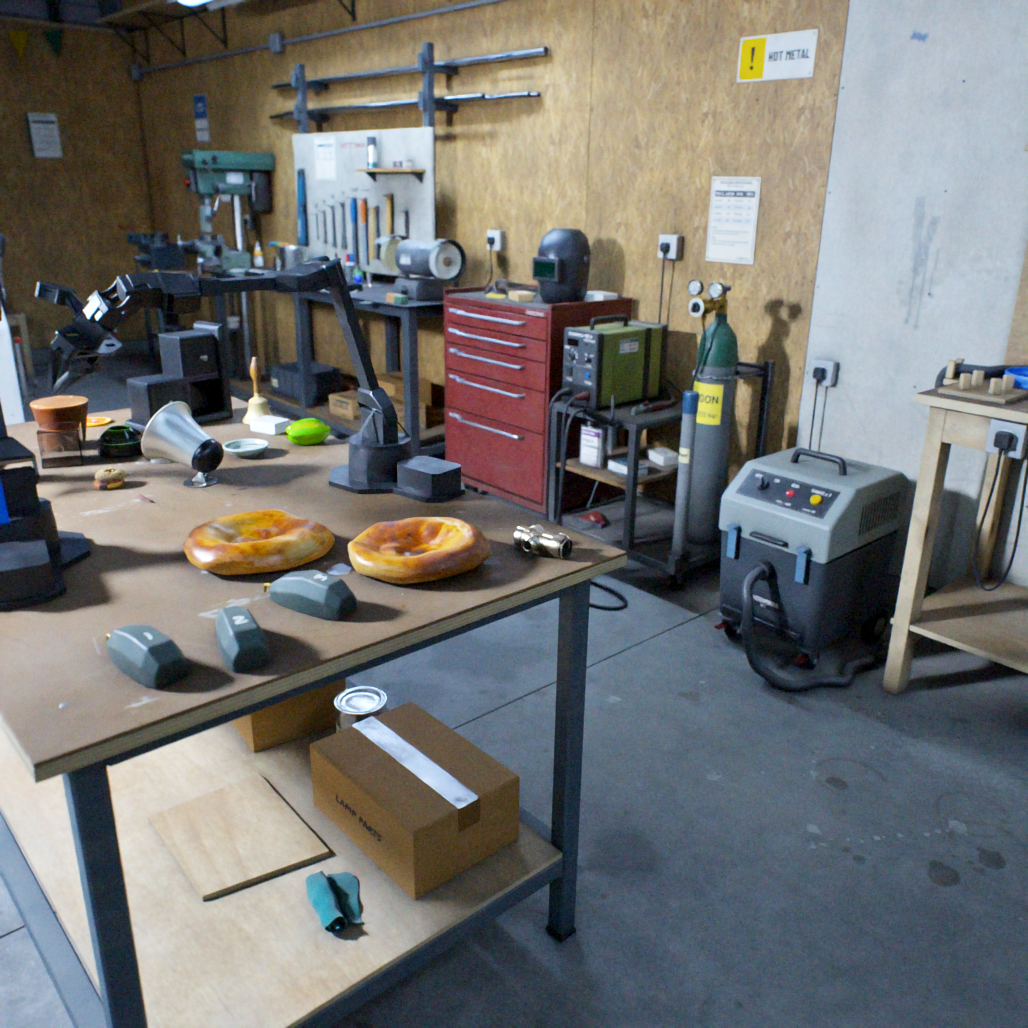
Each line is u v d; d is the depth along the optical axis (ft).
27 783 5.969
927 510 7.969
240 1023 4.297
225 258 16.498
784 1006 5.271
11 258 21.972
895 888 6.188
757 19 10.104
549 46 12.453
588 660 9.102
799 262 10.341
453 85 14.077
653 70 11.271
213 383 7.418
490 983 5.381
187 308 4.840
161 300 4.805
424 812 5.066
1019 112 8.372
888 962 5.589
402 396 14.692
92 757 3.141
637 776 7.314
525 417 11.934
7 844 5.476
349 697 6.366
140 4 19.480
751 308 10.938
